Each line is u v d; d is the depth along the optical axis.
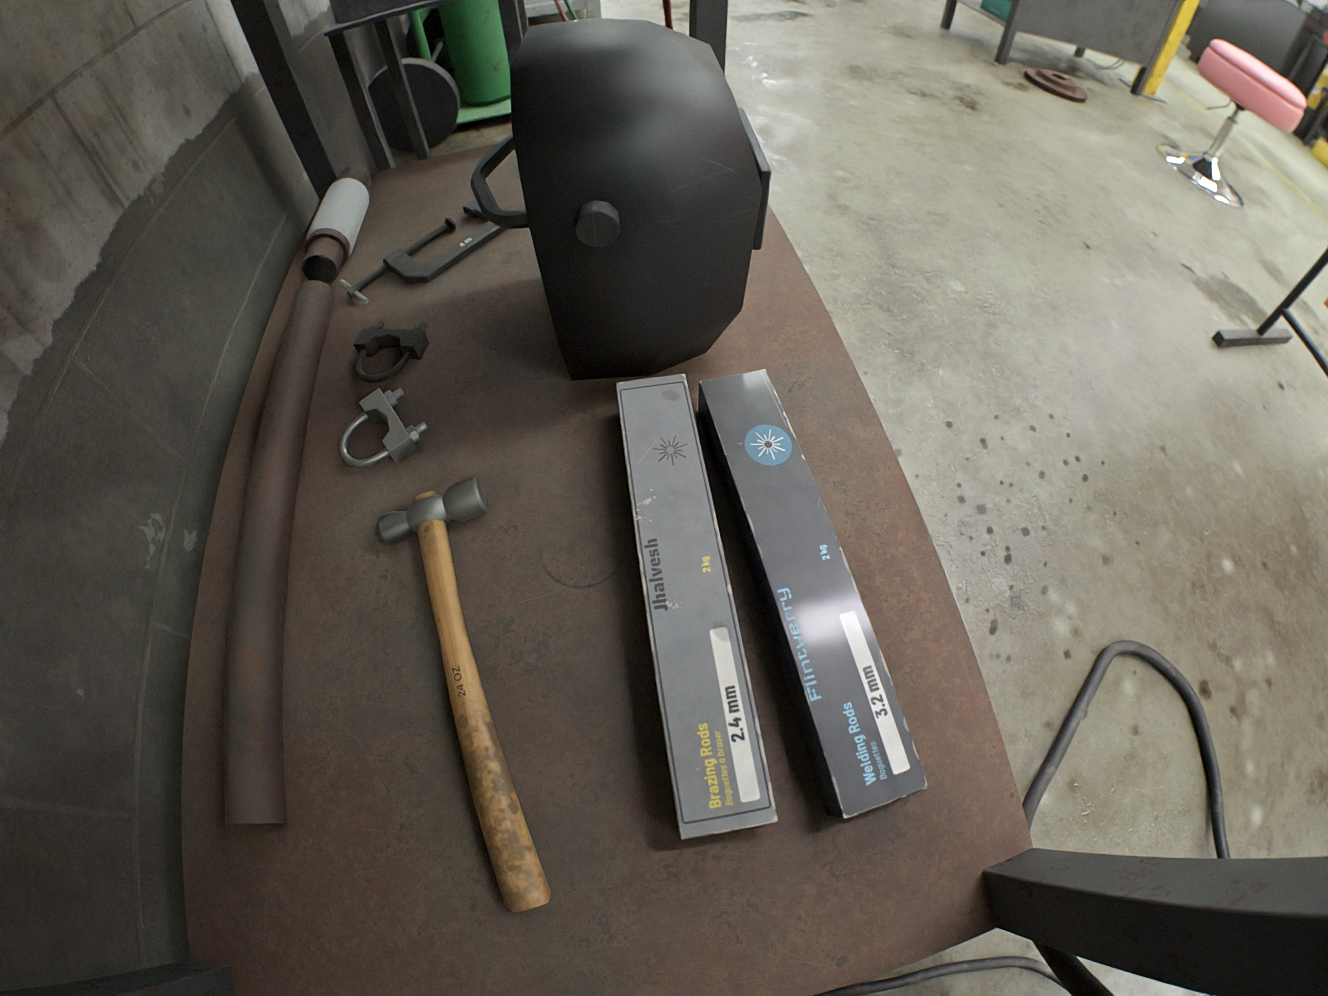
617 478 0.492
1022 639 0.617
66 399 0.337
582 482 0.490
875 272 0.941
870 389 0.805
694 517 0.424
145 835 0.332
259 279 0.693
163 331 0.482
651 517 0.423
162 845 0.348
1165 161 1.388
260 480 0.437
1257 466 0.745
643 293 0.431
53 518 0.315
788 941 0.314
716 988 0.298
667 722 0.351
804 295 0.609
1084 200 1.148
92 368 0.371
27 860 0.200
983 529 0.692
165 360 0.486
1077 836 0.495
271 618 0.391
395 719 0.388
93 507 0.366
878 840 0.346
